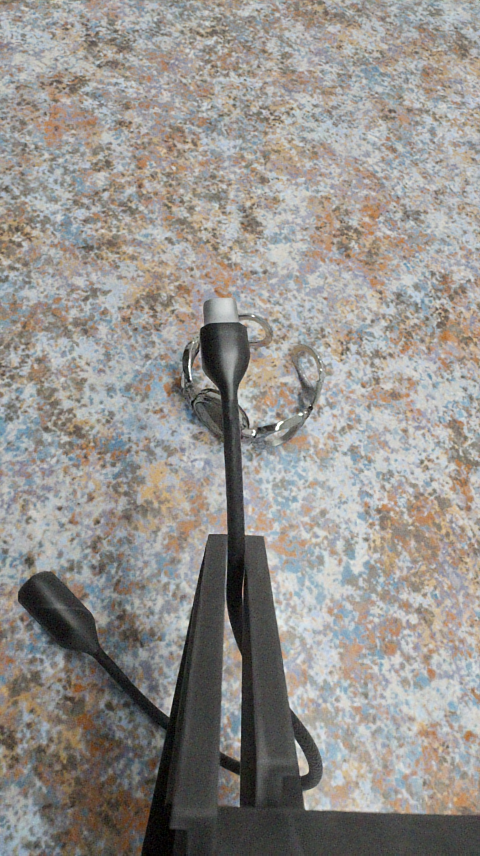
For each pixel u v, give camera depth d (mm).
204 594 105
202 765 64
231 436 125
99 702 205
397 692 217
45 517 230
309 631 223
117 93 337
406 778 206
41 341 263
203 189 313
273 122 342
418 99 365
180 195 310
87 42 353
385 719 213
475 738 214
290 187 321
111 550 228
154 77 347
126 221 298
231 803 197
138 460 244
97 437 247
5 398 250
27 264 280
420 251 312
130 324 272
